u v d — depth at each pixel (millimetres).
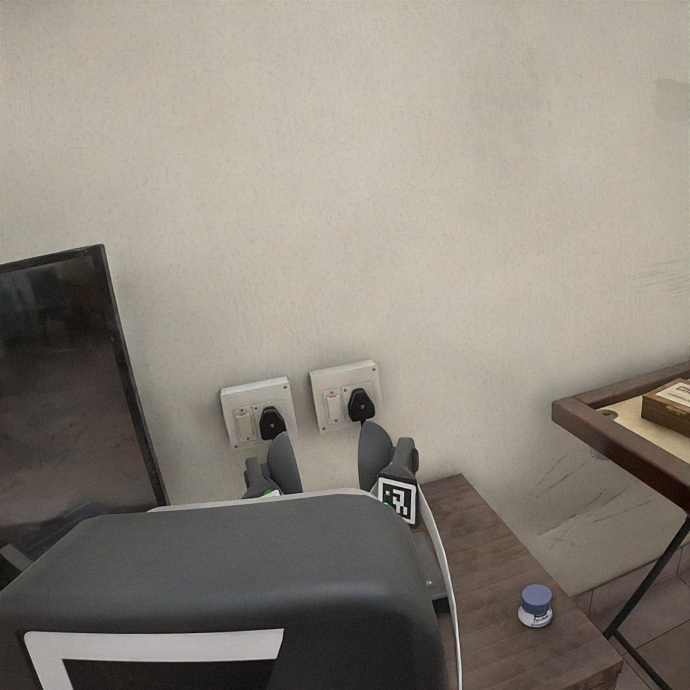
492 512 741
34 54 587
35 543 566
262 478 214
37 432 538
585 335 879
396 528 57
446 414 849
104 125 633
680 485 552
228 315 732
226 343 740
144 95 636
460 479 848
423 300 793
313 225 730
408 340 803
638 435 679
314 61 675
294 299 748
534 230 809
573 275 845
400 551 52
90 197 651
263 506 62
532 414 890
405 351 806
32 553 568
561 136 782
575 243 832
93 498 571
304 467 813
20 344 513
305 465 813
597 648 459
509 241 803
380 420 824
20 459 540
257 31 649
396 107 715
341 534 52
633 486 1003
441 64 714
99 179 648
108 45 608
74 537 57
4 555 560
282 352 762
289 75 673
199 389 747
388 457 231
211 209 693
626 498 1007
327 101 693
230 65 652
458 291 803
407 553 53
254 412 738
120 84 625
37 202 635
